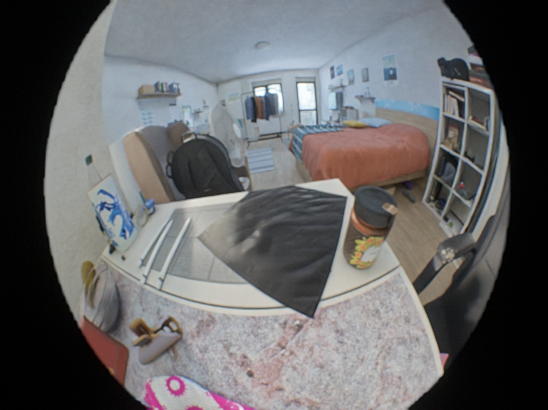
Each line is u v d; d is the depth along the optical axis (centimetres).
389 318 7.5
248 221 25.5
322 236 20.2
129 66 69.9
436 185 89.1
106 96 47.5
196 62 221.6
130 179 25.9
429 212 91.4
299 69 456.4
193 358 6.1
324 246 18.6
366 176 108.6
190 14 70.2
